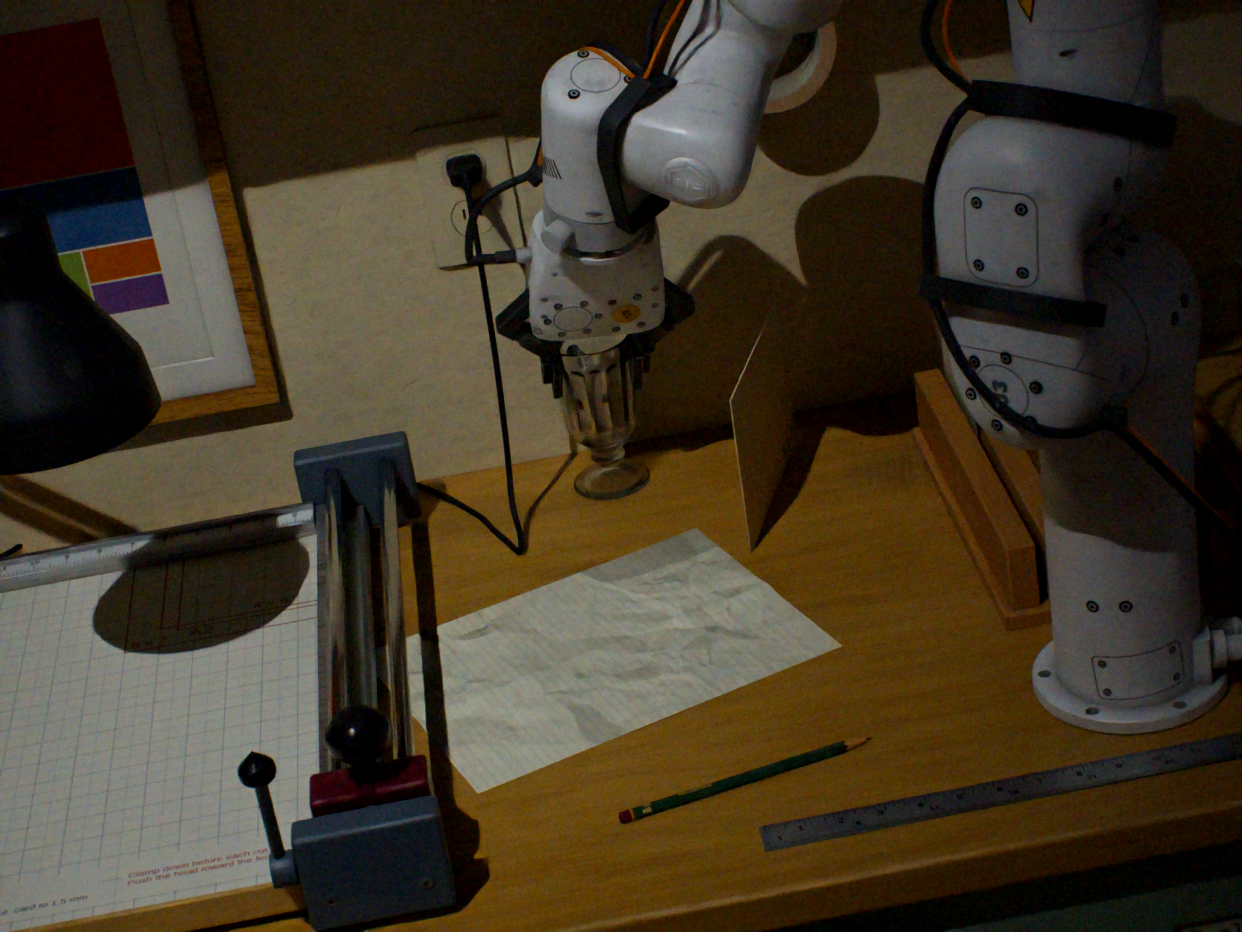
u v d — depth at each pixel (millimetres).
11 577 1925
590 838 1586
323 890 1515
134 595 1894
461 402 2031
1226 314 2073
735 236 1994
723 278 2009
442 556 1940
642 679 1741
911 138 1974
